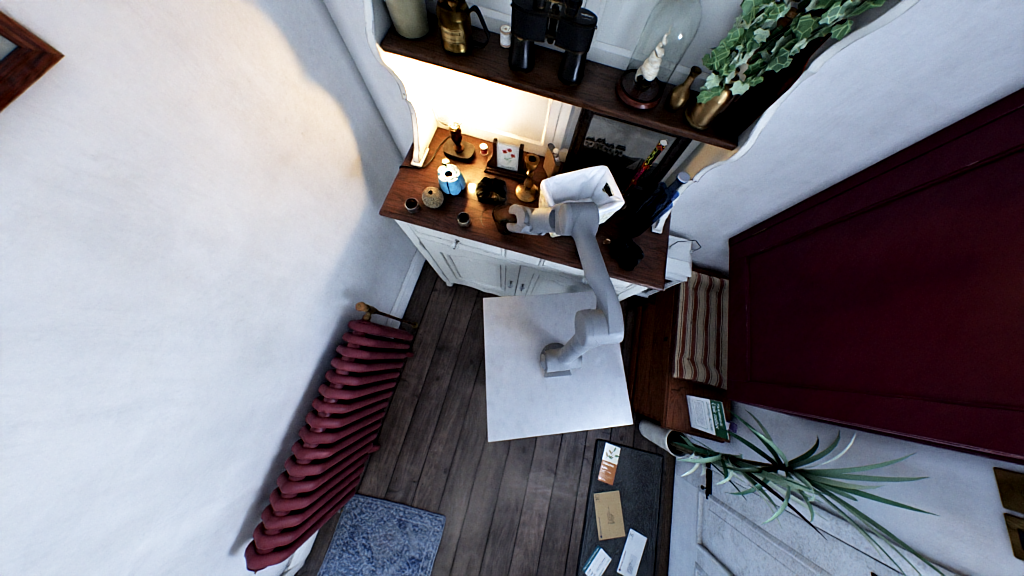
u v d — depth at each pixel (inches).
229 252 26.00
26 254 15.53
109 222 18.23
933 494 28.11
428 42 24.61
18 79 13.69
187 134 20.89
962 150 24.11
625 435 66.55
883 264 27.70
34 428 17.42
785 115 28.05
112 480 21.91
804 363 32.48
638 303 68.38
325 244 37.83
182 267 22.74
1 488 16.78
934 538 27.37
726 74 18.93
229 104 22.98
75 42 15.30
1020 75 21.20
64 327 17.53
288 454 41.69
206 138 22.07
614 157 35.20
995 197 21.92
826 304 31.83
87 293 18.10
